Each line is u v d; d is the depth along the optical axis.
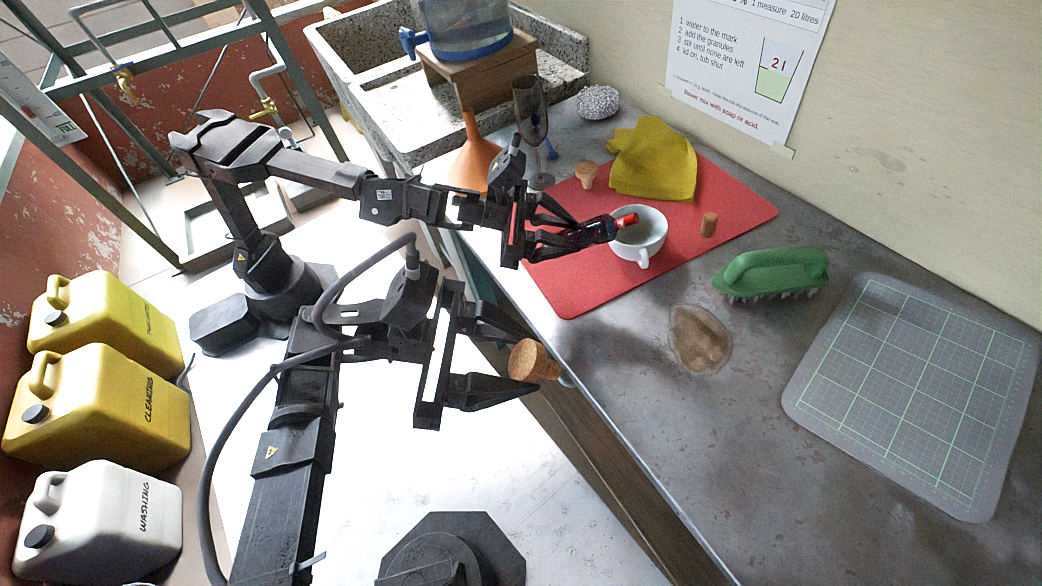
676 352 0.635
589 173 0.837
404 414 0.759
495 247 0.818
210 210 2.330
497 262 0.793
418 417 0.373
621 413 0.588
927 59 0.550
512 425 0.722
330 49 1.496
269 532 0.276
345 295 0.955
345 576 0.615
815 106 0.699
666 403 0.589
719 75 0.819
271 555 0.266
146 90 2.430
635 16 0.932
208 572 0.278
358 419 0.765
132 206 2.521
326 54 1.472
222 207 0.717
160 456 1.409
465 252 1.197
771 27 0.693
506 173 0.528
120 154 2.542
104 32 3.687
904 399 0.549
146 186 2.642
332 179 0.594
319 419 0.329
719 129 0.887
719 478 0.523
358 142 2.645
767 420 0.558
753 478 0.518
